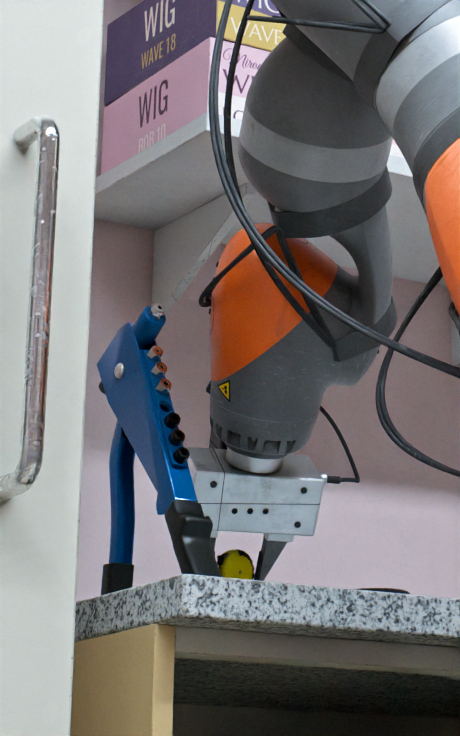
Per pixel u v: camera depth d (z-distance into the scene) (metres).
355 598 1.591
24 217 1.490
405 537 2.372
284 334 1.831
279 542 1.937
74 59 1.559
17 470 1.379
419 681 1.938
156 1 2.223
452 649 1.679
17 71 1.526
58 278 1.490
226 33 2.104
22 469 1.376
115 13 2.367
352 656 1.621
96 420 2.185
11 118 1.510
